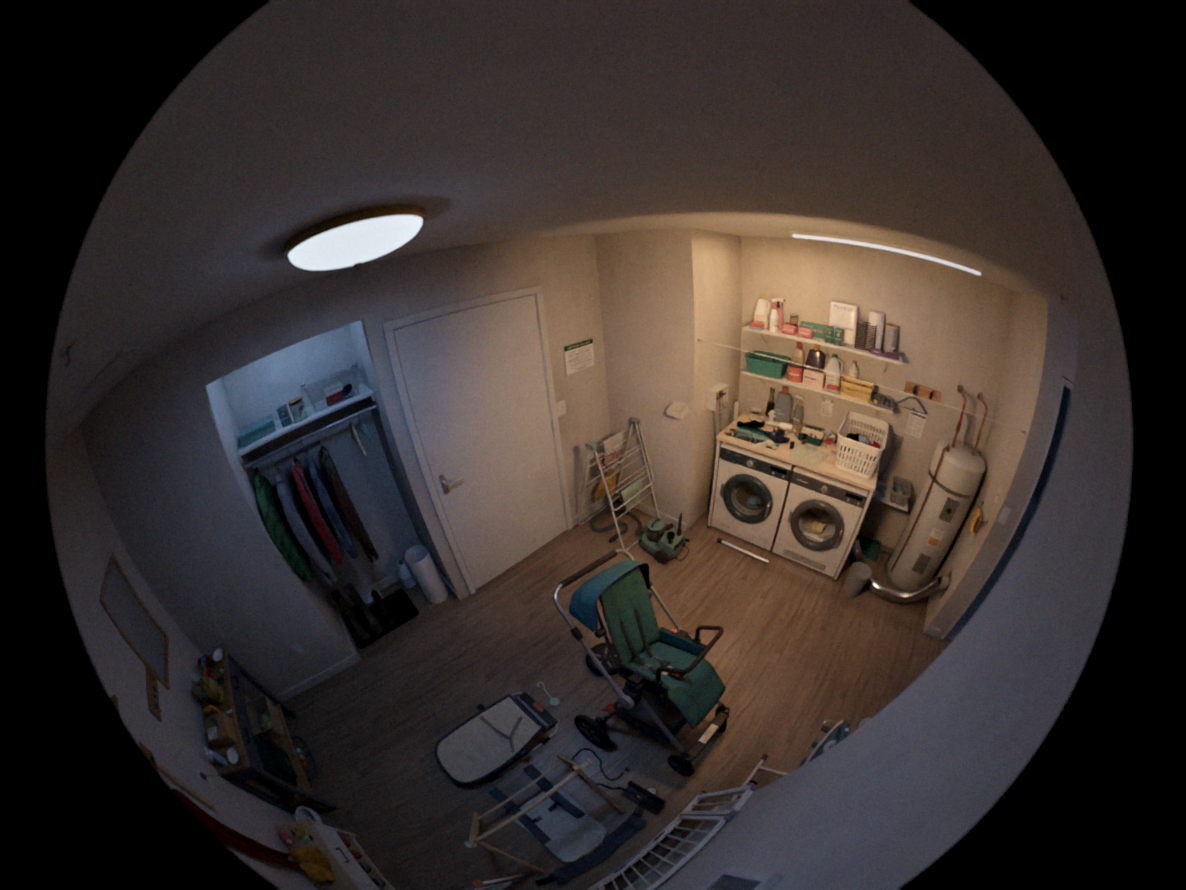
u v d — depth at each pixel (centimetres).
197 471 108.3
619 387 308.0
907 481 218.8
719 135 37.9
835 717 139.3
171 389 88.4
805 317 246.3
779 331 252.8
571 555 304.3
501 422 251.0
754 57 15.4
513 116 30.2
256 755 67.5
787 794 47.4
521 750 146.8
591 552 305.6
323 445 212.7
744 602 238.2
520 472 275.6
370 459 242.9
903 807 9.7
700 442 285.9
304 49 5.7
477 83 20.6
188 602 100.9
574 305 266.7
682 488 300.9
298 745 124.0
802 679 171.4
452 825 104.8
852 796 22.2
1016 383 105.8
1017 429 94.6
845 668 167.3
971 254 68.6
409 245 130.2
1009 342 115.7
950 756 9.6
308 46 5.7
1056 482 11.6
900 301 182.4
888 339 191.6
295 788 73.9
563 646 224.1
